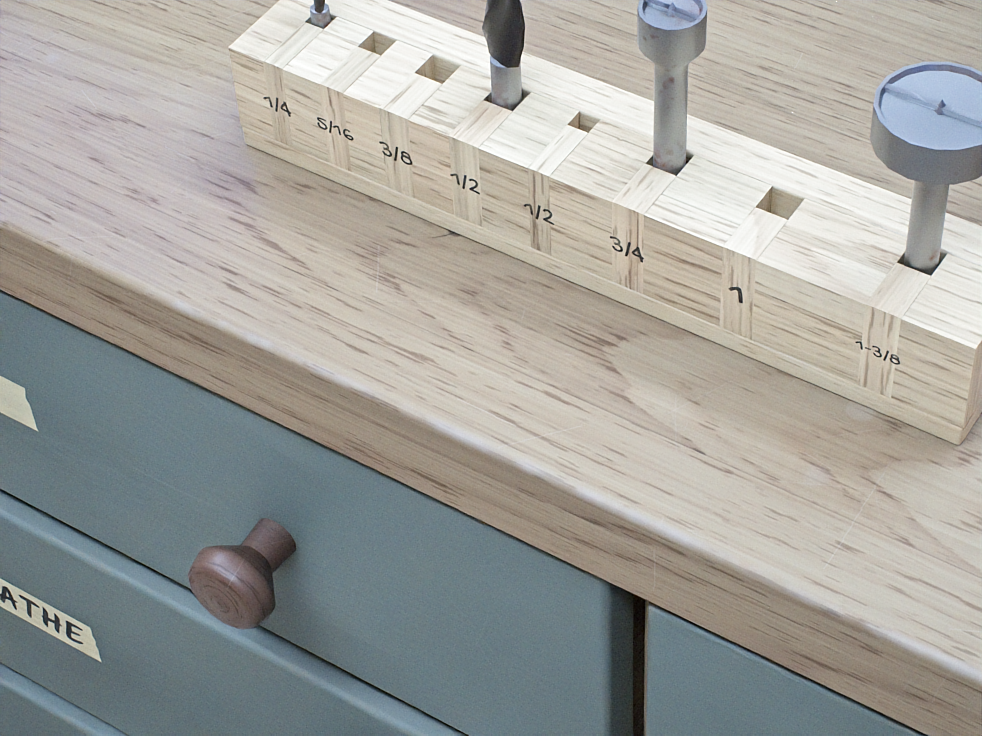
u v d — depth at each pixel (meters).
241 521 0.766
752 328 0.657
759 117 0.738
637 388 0.660
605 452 0.644
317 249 0.705
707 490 0.633
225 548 0.738
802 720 0.651
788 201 0.658
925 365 0.626
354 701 0.807
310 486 0.725
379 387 0.665
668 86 0.641
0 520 0.875
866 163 0.721
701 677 0.666
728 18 0.772
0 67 0.772
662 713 0.691
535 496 0.648
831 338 0.640
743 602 0.624
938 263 0.633
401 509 0.702
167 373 0.730
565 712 0.726
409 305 0.687
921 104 0.597
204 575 0.735
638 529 0.630
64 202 0.724
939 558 0.613
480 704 0.754
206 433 0.740
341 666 0.793
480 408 0.657
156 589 0.844
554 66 0.697
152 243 0.710
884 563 0.613
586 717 0.721
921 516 0.624
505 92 0.682
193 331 0.696
